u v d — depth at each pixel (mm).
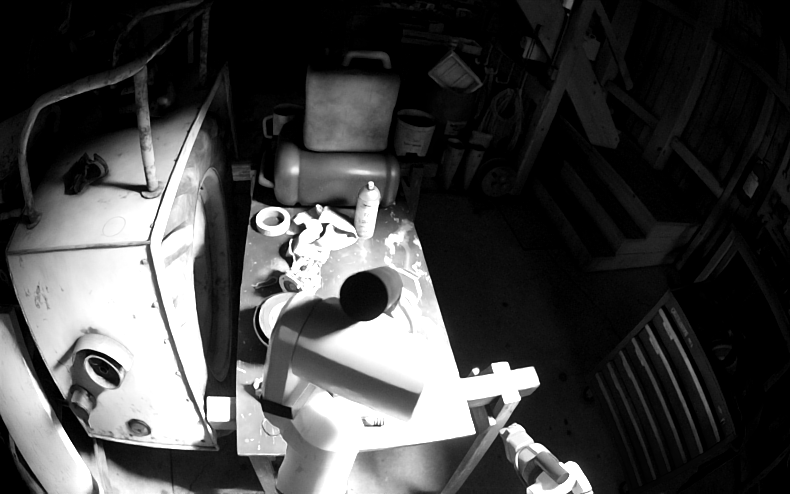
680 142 2714
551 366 1988
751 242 1867
